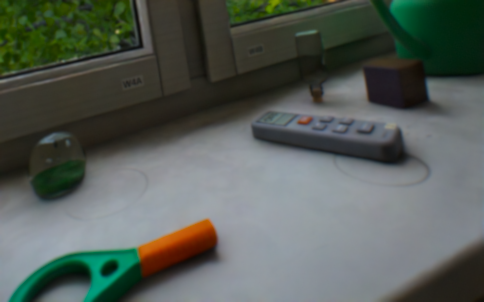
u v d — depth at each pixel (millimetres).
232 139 407
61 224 296
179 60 522
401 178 266
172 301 193
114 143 477
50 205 334
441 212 224
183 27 550
